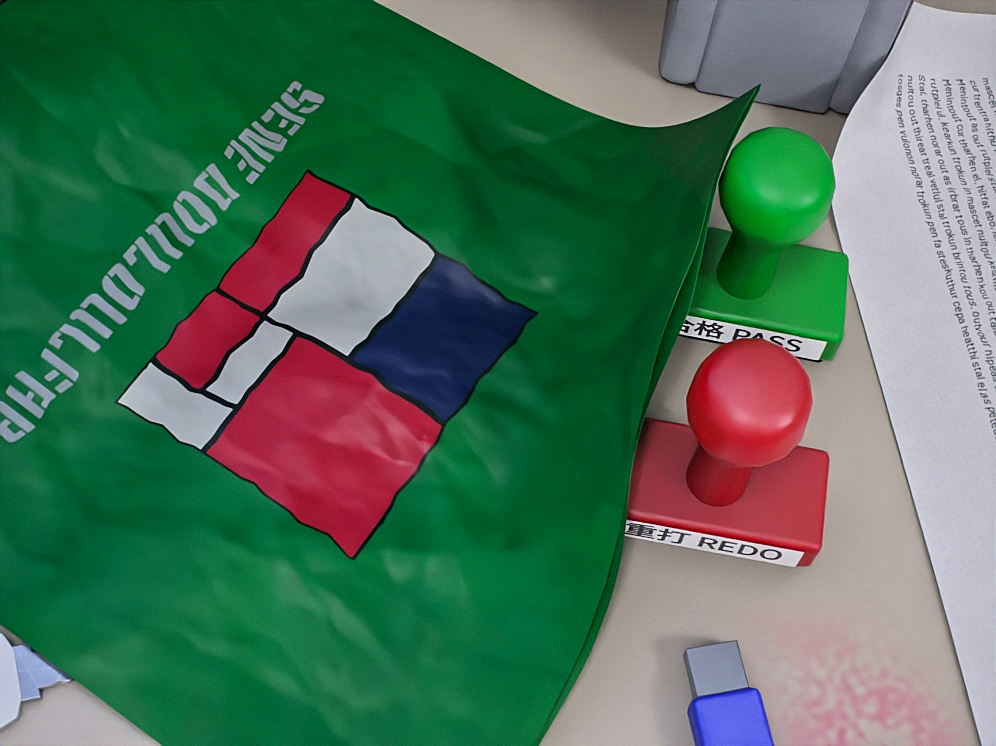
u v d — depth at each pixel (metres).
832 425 0.381
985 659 0.355
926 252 0.405
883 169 0.416
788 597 0.360
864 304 0.397
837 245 0.405
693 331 0.381
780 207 0.335
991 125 0.426
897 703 0.350
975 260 0.405
